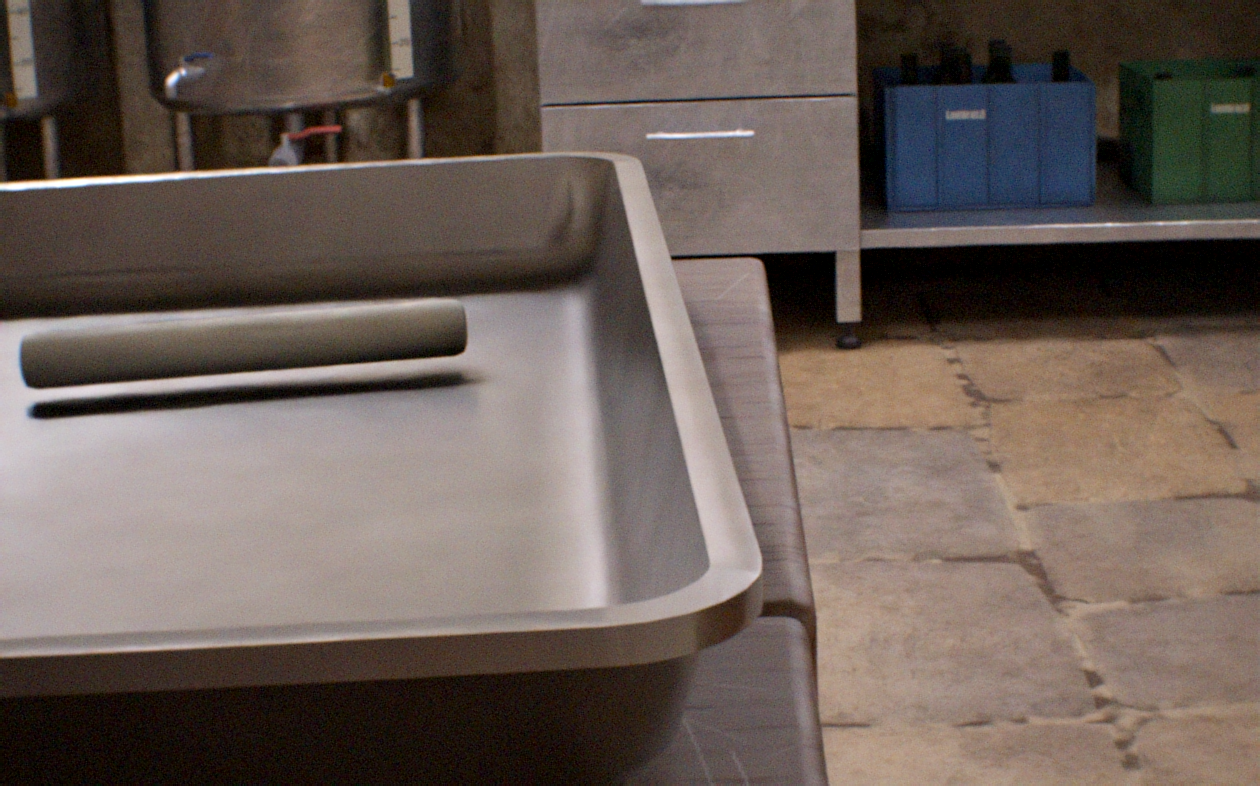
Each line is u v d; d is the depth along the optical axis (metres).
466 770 0.221
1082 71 4.346
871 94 4.363
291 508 0.322
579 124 3.705
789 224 3.749
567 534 0.307
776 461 0.343
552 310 0.432
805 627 0.286
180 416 0.370
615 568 0.287
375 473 0.336
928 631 2.605
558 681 0.216
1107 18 4.315
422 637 0.208
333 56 3.760
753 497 0.326
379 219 0.459
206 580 0.294
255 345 0.383
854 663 2.521
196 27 3.768
